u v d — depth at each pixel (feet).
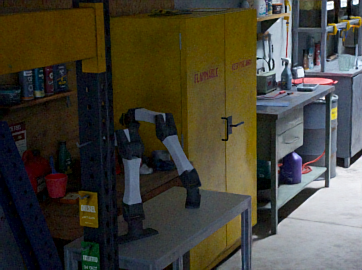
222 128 16.416
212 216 11.811
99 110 7.365
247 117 17.634
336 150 24.023
